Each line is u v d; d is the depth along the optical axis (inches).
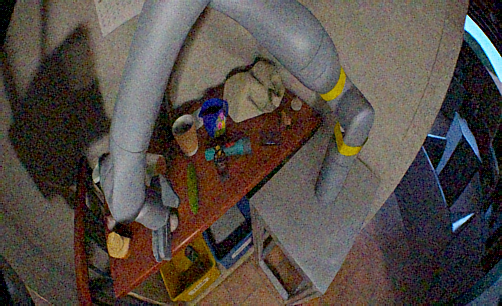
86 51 14.67
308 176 24.93
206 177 24.83
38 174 11.70
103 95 20.35
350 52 21.75
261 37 9.30
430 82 12.19
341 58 23.60
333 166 17.97
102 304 11.96
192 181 22.75
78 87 15.81
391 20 13.95
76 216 14.03
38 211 12.24
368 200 21.95
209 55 32.32
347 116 13.92
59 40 9.41
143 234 19.78
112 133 6.80
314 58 9.14
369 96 22.02
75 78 14.73
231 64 37.11
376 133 23.24
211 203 22.54
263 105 30.25
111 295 39.64
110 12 15.03
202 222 21.07
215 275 39.86
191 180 22.75
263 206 22.70
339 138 15.83
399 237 45.09
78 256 11.19
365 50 19.44
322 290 16.38
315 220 21.19
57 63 10.63
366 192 22.71
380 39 16.65
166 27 5.43
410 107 16.36
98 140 22.56
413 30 11.77
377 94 20.64
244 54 38.02
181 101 33.07
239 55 37.26
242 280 44.30
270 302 40.66
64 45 10.65
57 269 17.65
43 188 13.31
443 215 20.68
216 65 34.66
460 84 59.59
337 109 15.24
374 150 24.68
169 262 41.60
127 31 18.91
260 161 26.08
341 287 40.61
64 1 7.16
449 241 17.33
